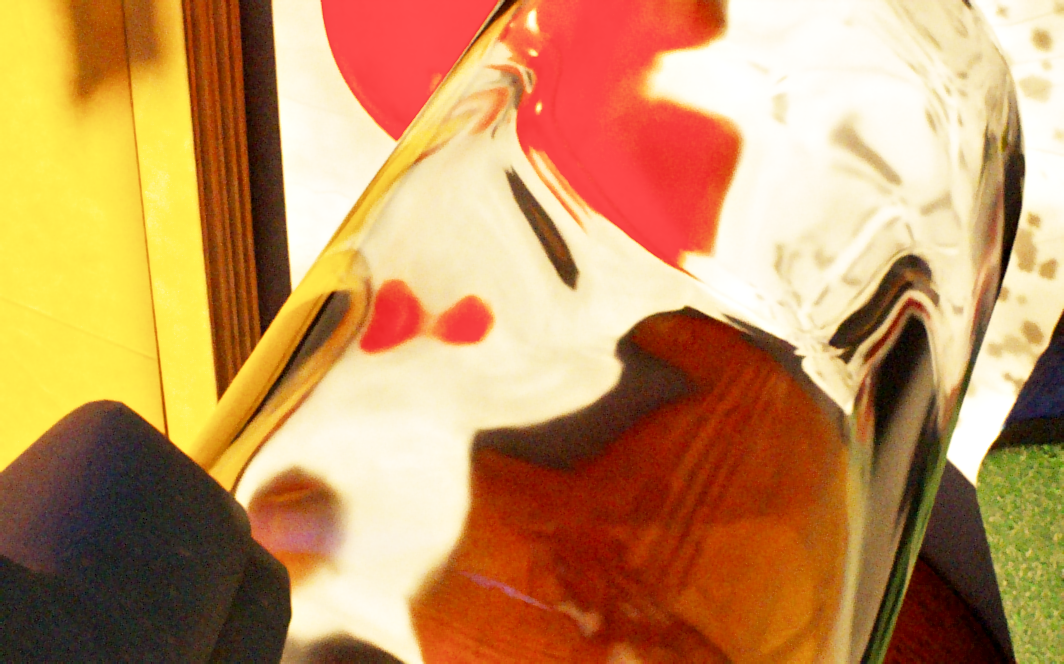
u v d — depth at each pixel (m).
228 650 0.094
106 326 0.386
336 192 0.376
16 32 0.364
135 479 0.096
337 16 0.299
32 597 0.087
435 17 0.288
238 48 0.365
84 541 0.092
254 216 0.386
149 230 0.373
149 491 0.096
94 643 0.088
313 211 0.380
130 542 0.093
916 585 0.355
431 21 0.288
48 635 0.086
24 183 0.379
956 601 0.358
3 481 0.105
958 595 0.361
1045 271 0.326
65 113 0.368
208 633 0.093
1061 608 0.313
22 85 0.369
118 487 0.095
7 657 0.084
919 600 0.353
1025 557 0.312
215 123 0.365
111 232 0.376
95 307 0.385
